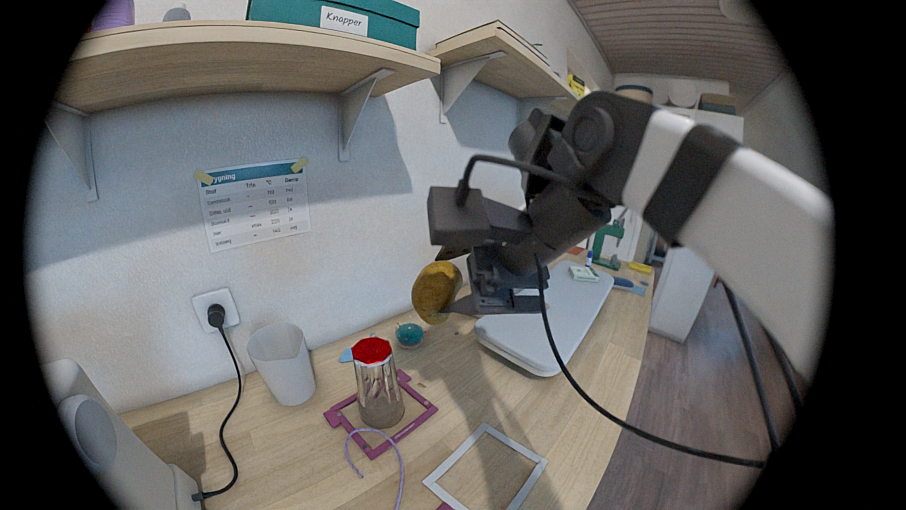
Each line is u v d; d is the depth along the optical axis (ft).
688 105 3.830
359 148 1.685
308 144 1.437
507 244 0.755
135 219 0.820
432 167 2.183
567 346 1.548
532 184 0.731
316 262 1.702
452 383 1.588
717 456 0.211
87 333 0.628
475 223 0.580
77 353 0.562
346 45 0.807
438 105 2.027
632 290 2.699
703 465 1.913
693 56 3.284
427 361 1.795
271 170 1.325
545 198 0.615
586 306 2.016
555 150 0.493
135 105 0.657
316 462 0.972
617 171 0.360
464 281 2.969
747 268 0.166
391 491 0.874
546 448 1.059
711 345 4.613
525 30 2.550
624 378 1.437
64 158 0.423
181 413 0.988
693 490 1.627
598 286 2.363
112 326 0.762
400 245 2.182
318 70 0.984
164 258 0.984
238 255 1.313
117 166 0.679
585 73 4.502
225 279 1.280
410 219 2.179
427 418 1.304
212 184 1.102
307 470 0.917
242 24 0.528
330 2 0.734
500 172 2.893
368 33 0.900
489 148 2.642
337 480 0.896
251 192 1.278
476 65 1.679
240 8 0.830
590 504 2.152
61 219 0.472
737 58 2.322
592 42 4.440
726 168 0.181
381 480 0.927
